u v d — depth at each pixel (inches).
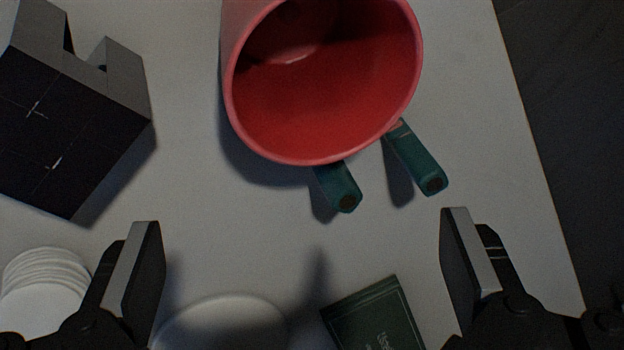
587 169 67.92
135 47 15.04
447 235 7.06
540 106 61.32
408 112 18.34
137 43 15.00
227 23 12.78
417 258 21.81
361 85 14.42
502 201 21.44
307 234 19.80
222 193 18.04
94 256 17.96
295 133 13.97
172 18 14.91
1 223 16.57
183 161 17.10
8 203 16.32
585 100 62.49
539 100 60.85
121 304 6.06
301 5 15.25
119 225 17.63
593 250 75.81
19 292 16.08
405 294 22.64
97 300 6.36
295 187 18.67
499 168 20.57
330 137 13.94
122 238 17.90
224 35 12.73
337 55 15.45
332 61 15.49
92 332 5.70
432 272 22.41
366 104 14.08
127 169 16.75
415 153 16.67
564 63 59.25
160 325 20.10
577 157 66.52
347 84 14.76
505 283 6.26
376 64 14.16
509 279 6.31
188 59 15.56
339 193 15.43
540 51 57.72
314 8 15.41
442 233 7.32
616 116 64.86
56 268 16.77
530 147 20.45
